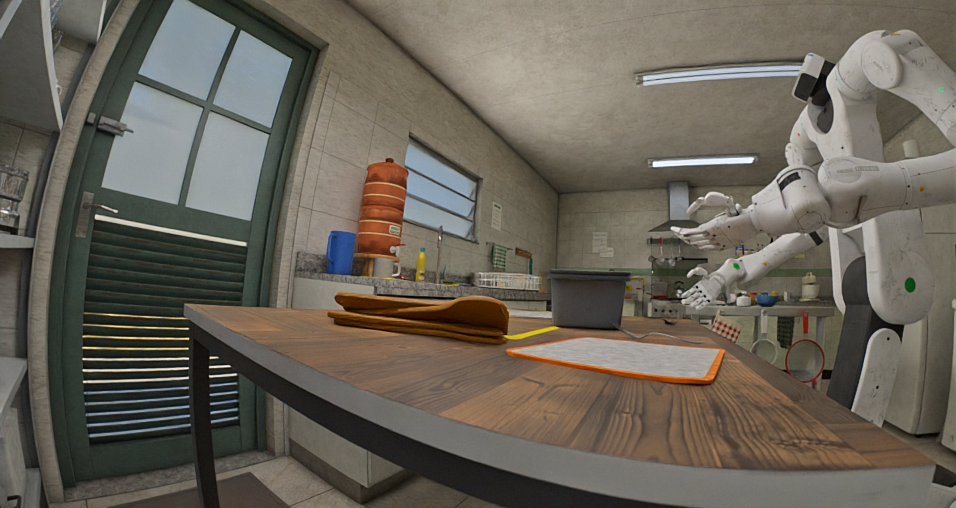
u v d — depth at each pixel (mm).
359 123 1722
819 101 571
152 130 896
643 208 4414
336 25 1521
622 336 640
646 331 745
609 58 1959
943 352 987
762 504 102
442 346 429
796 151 734
